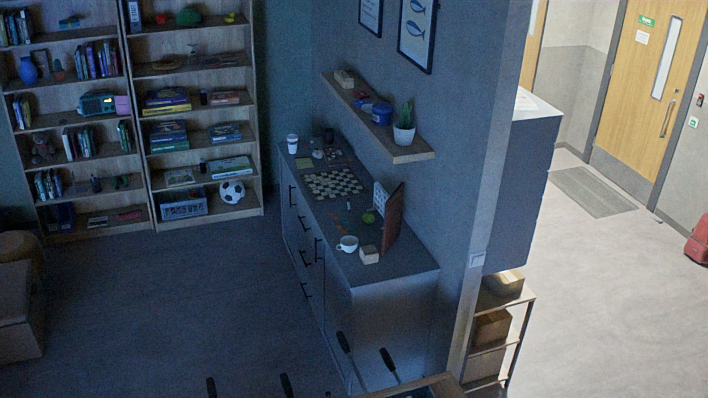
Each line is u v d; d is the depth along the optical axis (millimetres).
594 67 5350
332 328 3192
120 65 3979
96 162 4299
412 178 2936
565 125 5846
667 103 4559
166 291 3839
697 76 4190
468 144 2325
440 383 2128
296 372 3275
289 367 3306
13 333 3038
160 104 3972
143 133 4281
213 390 2110
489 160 2229
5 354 3085
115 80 4030
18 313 3025
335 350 3209
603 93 5276
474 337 2917
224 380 3196
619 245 4459
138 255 4171
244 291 3877
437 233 2744
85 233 4293
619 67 5032
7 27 3378
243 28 4170
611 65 5107
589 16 5220
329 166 3602
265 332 3548
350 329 2779
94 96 3859
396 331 2904
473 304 2669
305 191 3341
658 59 4569
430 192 2752
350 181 3412
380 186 3065
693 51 4201
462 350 2838
